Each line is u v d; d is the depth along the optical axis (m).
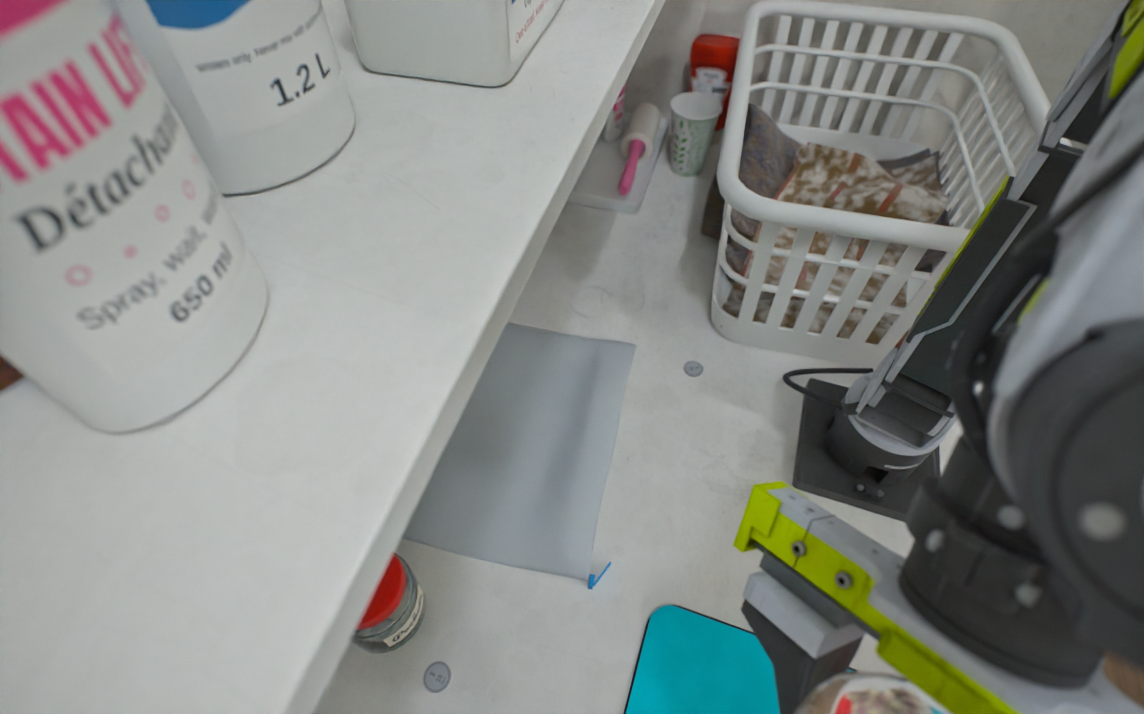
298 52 0.260
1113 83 0.210
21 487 0.186
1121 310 0.135
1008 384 0.141
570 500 0.583
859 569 0.223
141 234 0.167
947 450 0.638
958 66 0.844
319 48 0.273
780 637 0.240
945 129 0.954
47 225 0.145
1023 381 0.146
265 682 0.151
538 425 0.656
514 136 0.316
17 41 0.129
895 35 0.876
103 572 0.169
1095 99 0.321
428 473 0.206
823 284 0.611
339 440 0.197
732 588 0.546
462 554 0.564
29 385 0.211
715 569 0.557
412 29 0.331
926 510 0.190
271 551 0.173
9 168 0.135
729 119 0.641
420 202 0.279
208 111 0.248
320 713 0.482
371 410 0.204
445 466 0.624
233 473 0.189
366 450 0.194
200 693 0.150
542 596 0.541
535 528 0.576
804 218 0.537
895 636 0.190
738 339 0.722
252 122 0.259
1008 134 0.711
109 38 0.153
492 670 0.502
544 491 0.600
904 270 0.570
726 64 0.901
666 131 1.019
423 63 0.345
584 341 0.733
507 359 0.716
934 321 0.448
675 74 1.013
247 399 0.207
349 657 0.509
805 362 0.715
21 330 0.156
